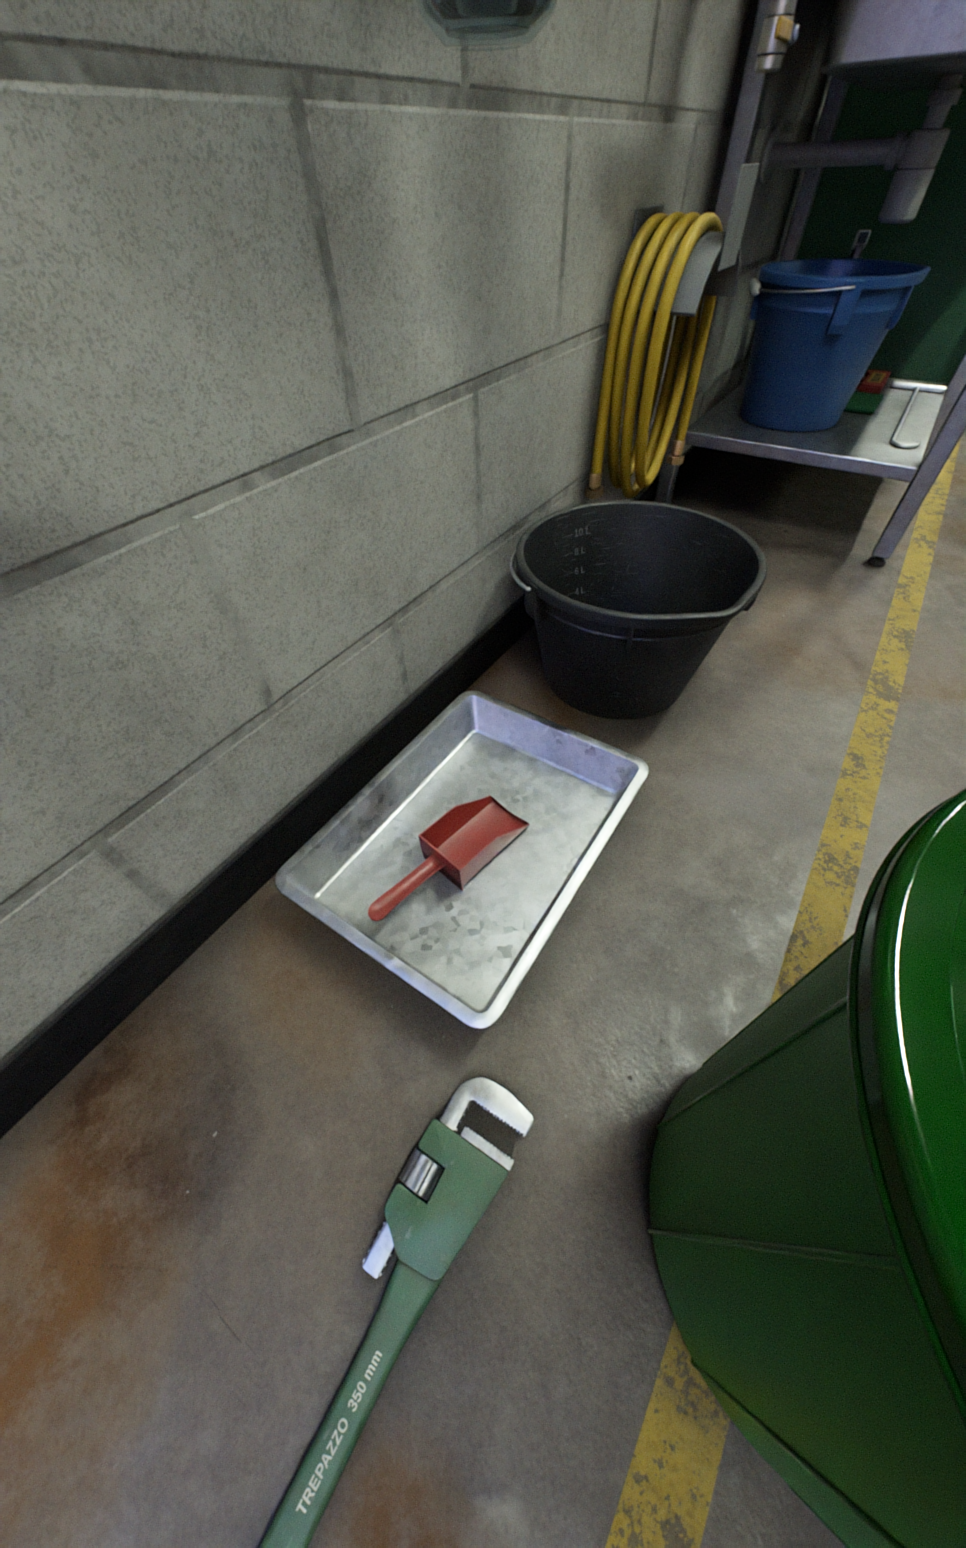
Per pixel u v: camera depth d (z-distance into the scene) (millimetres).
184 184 317
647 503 821
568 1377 373
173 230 321
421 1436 358
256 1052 517
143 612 399
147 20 277
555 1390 369
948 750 753
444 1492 342
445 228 481
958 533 1177
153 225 313
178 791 491
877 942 159
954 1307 109
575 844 662
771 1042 261
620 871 639
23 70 251
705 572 812
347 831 640
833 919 591
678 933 585
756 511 1278
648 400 805
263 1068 508
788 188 1186
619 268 748
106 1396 373
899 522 1022
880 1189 129
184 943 568
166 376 349
